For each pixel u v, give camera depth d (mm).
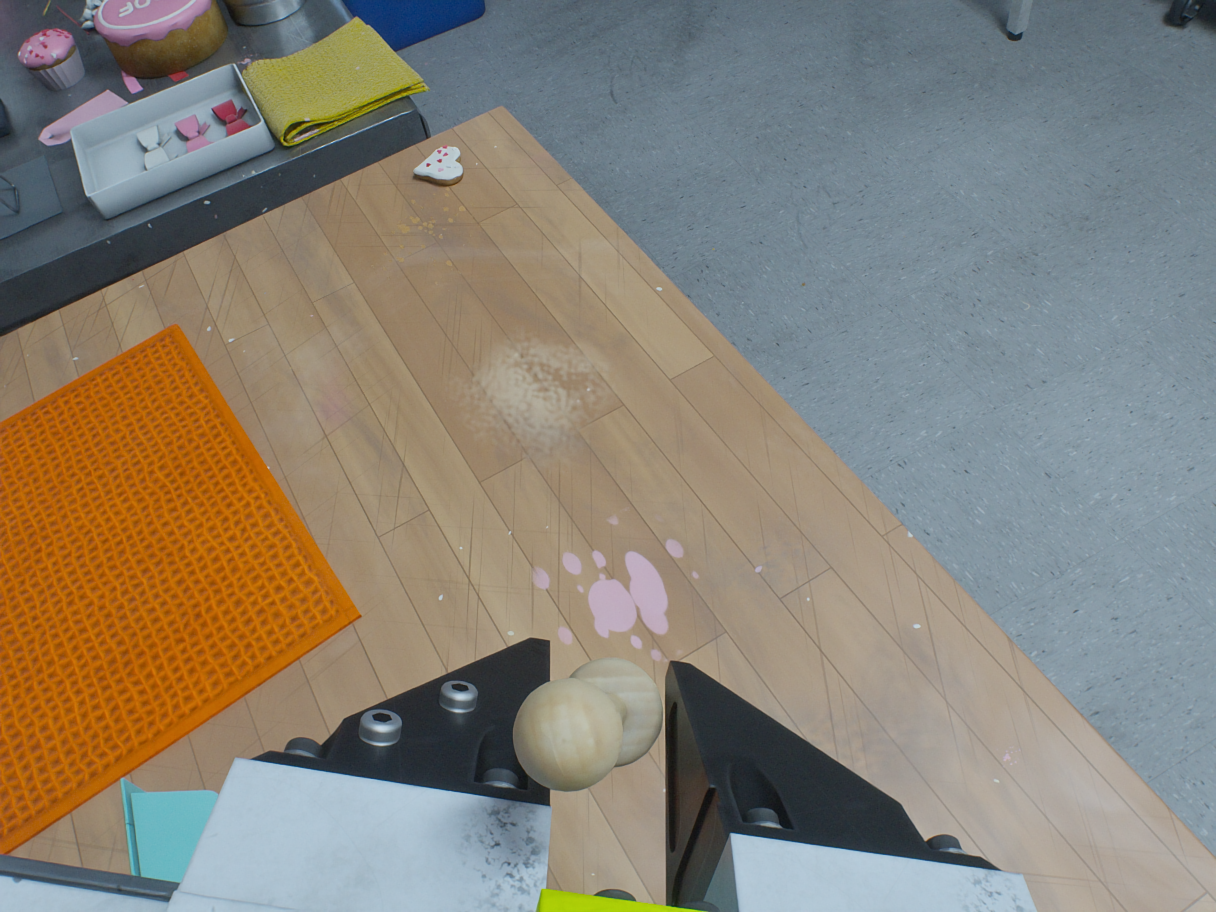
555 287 722
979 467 1648
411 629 570
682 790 165
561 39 2602
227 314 755
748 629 542
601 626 554
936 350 1808
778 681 522
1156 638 1433
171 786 533
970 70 2288
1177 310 1787
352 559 605
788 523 578
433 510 618
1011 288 1872
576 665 543
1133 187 1989
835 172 2138
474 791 133
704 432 626
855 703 509
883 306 1889
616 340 683
